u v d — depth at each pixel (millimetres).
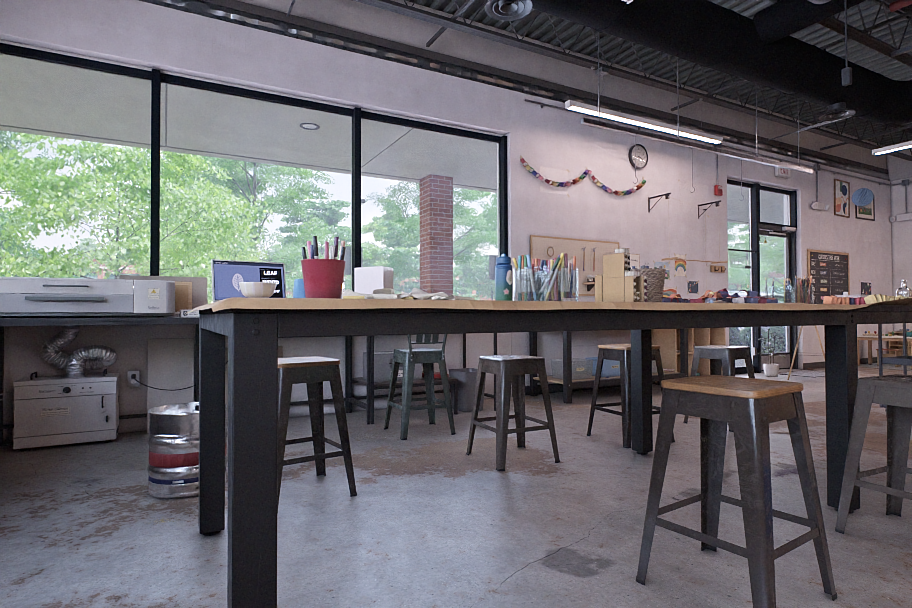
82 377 3635
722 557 1894
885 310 2453
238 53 4408
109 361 3791
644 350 3287
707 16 4127
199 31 4271
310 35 4719
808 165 8401
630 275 1877
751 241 7920
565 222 6045
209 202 8651
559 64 6161
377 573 1787
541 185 5891
